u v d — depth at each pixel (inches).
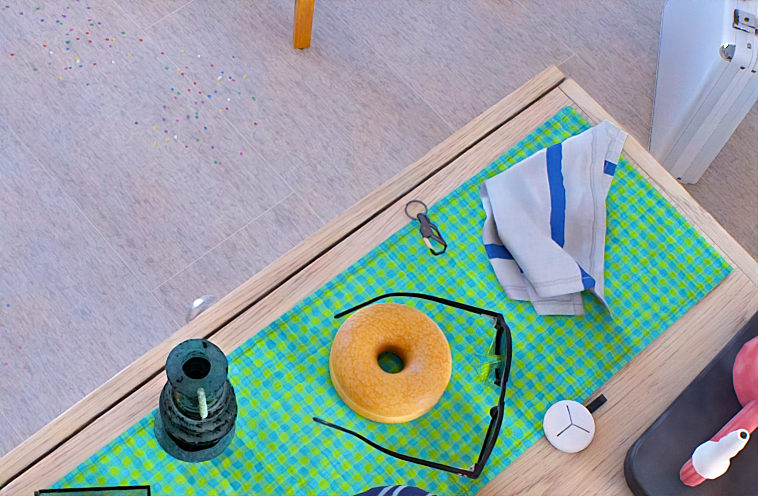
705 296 37.70
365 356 34.72
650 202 38.84
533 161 38.82
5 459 34.91
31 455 34.98
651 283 37.73
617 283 37.67
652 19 84.04
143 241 75.62
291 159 78.23
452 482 35.05
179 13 82.30
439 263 37.66
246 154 78.24
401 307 35.38
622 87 81.59
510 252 37.03
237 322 36.71
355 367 34.52
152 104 79.41
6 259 74.82
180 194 76.95
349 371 34.54
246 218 76.49
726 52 65.44
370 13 82.94
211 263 75.22
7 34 81.18
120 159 77.76
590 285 35.96
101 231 75.77
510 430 35.71
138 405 35.61
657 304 37.46
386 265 37.56
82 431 35.25
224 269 75.10
